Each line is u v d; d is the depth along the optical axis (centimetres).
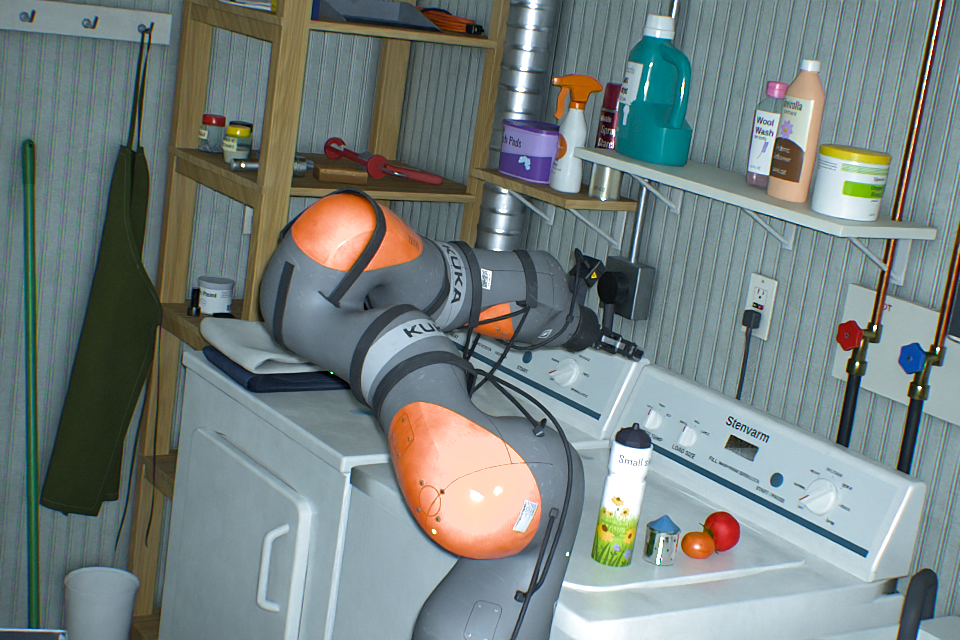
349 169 364.4
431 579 263.0
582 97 332.2
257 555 310.2
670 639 238.7
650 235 334.0
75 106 367.5
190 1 370.3
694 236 323.2
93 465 386.6
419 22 374.7
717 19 317.1
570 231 355.7
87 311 378.6
